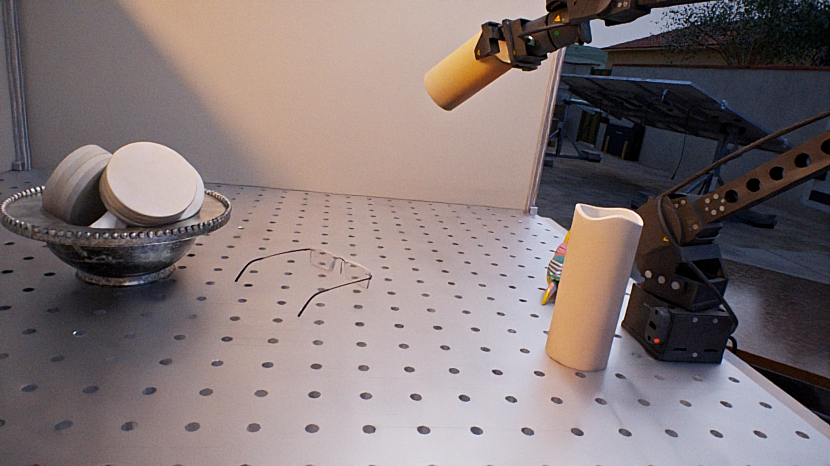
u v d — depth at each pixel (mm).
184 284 711
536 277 903
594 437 503
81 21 1112
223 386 508
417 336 651
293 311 675
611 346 629
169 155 666
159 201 634
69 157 630
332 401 507
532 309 772
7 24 1079
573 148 11357
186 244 699
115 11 1115
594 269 587
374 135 1266
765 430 548
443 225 1142
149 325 599
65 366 508
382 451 449
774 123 7284
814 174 568
